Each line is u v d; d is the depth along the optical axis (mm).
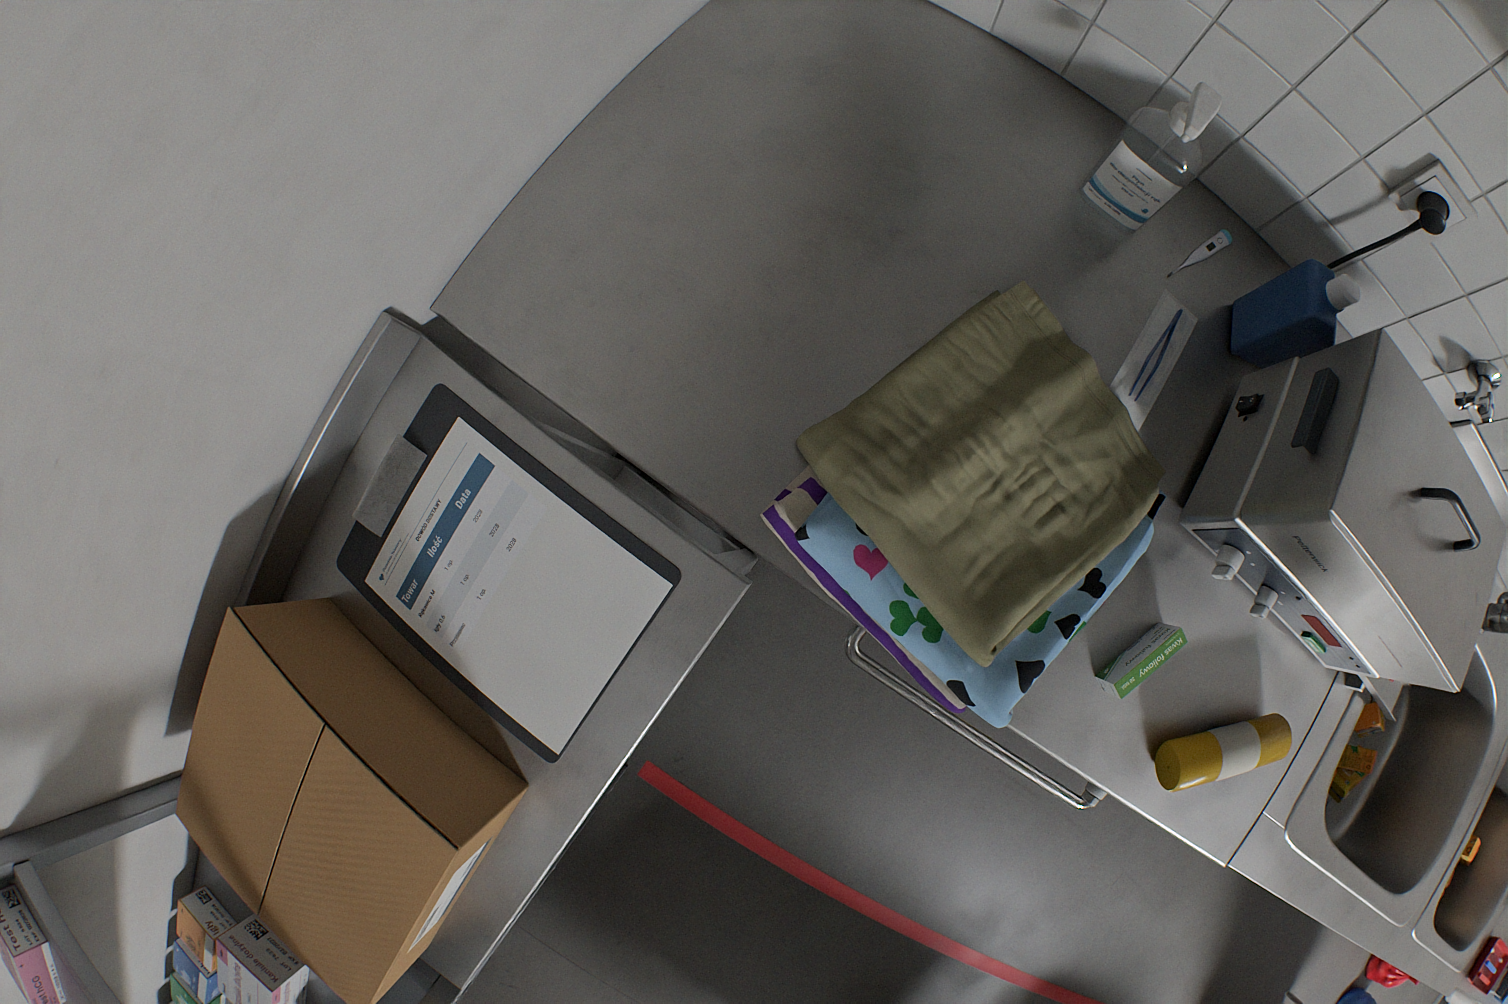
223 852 370
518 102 465
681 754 1408
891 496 497
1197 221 555
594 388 544
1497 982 432
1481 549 317
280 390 417
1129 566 518
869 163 556
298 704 380
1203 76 428
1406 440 322
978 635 487
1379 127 310
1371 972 1272
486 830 440
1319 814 514
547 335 547
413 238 468
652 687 530
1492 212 254
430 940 501
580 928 1378
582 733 527
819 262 550
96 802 301
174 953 431
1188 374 545
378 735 422
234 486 413
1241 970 1350
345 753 378
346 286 427
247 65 209
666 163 557
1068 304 548
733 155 557
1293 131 399
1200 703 527
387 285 475
